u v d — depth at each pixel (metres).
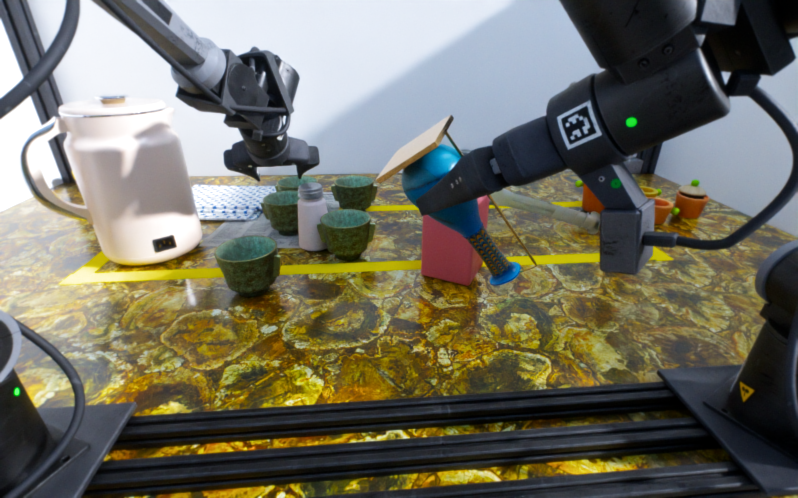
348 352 0.467
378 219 0.821
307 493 0.320
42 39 0.901
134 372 0.435
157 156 0.583
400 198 0.934
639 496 0.303
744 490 0.318
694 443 0.355
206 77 0.405
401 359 0.458
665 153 1.098
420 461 0.328
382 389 0.418
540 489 0.308
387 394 0.412
